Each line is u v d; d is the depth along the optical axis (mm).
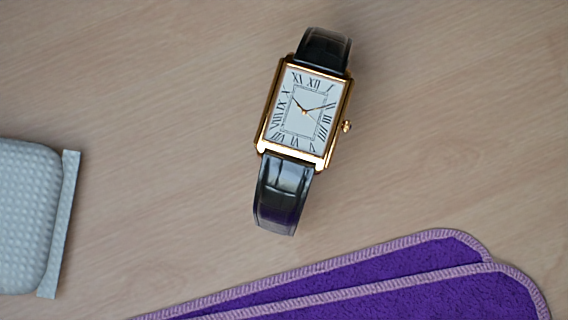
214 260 560
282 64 504
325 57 506
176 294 558
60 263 548
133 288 559
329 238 561
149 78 573
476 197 563
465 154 566
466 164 565
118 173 567
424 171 565
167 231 562
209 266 560
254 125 569
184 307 555
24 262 538
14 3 579
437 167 565
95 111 571
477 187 564
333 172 566
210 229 562
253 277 559
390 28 575
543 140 567
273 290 556
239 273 559
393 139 568
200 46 575
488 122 568
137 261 560
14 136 570
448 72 572
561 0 576
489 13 576
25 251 538
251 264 560
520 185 564
